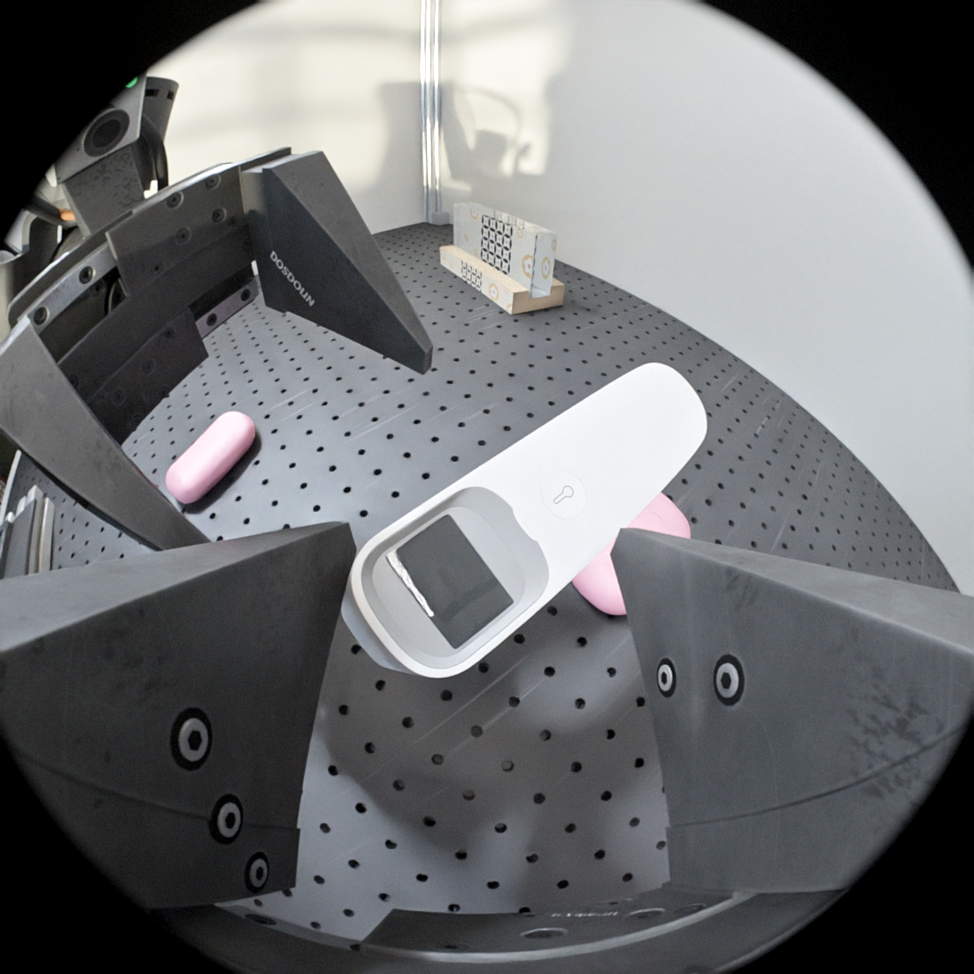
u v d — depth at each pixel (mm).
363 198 563
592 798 146
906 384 207
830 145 131
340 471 266
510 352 358
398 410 305
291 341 377
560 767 158
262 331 398
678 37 144
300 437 286
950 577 196
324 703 173
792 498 262
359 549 230
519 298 390
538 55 275
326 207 92
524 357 353
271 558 54
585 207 433
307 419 299
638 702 185
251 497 251
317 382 329
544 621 206
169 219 69
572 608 211
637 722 170
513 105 375
